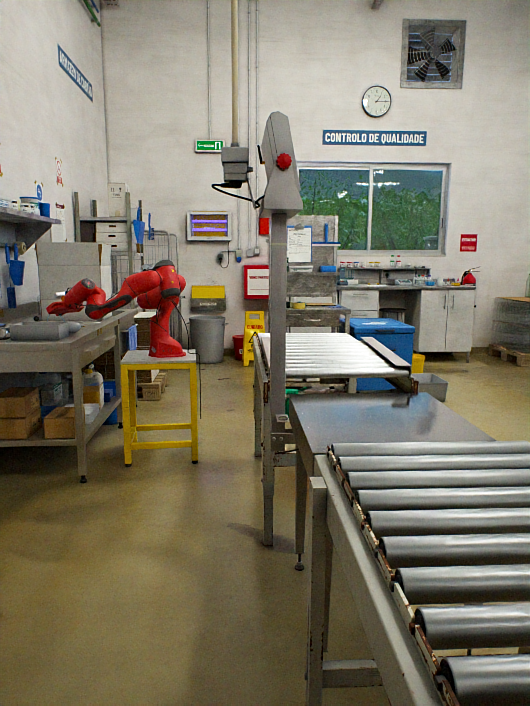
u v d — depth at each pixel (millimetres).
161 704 1454
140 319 4512
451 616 679
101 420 3246
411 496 1033
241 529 2400
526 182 6556
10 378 3535
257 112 6236
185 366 3065
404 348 4380
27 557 2171
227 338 6698
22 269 3430
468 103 6359
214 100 6206
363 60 6215
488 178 6524
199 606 1866
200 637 1713
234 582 2005
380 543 876
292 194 1619
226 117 6245
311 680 1234
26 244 3659
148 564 2123
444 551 850
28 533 2361
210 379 5420
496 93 6356
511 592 763
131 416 3424
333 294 4890
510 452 1311
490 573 773
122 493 2768
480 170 6502
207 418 4083
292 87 6226
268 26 6099
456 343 6234
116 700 1467
